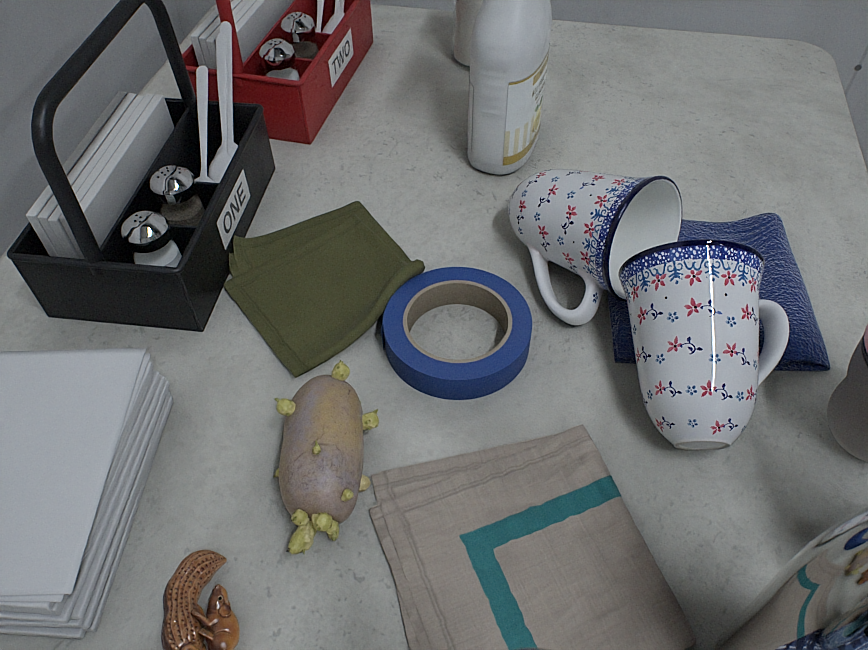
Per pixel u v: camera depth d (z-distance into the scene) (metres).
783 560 0.441
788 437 0.497
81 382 0.465
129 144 0.577
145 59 1.036
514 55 0.590
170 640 0.395
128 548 0.451
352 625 0.419
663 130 0.732
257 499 0.471
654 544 0.448
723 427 0.447
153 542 0.453
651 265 0.478
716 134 0.726
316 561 0.444
